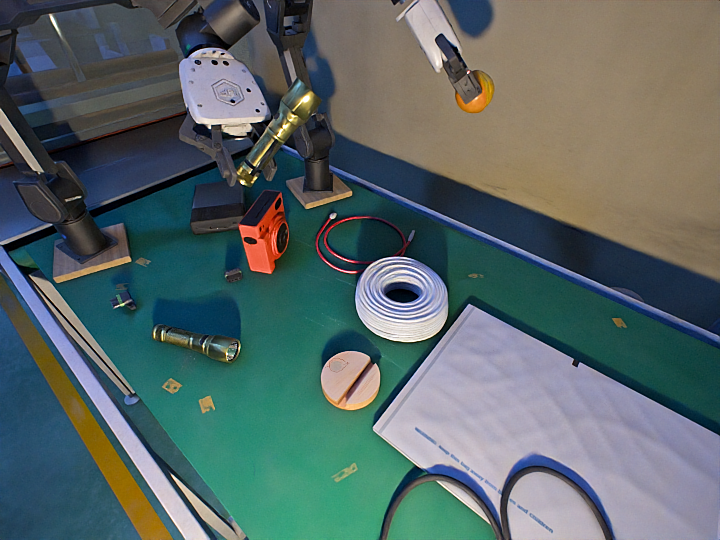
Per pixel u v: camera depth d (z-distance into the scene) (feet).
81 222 2.315
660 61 2.451
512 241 3.938
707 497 1.470
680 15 2.283
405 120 4.016
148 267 2.465
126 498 3.727
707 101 2.405
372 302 2.028
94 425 4.267
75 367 1.935
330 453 1.605
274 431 1.672
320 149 2.870
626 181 2.947
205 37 1.569
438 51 1.784
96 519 3.592
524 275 2.464
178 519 1.445
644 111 2.643
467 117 3.536
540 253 3.794
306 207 2.988
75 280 2.364
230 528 2.747
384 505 1.463
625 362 1.972
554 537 1.367
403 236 2.730
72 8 1.528
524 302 2.282
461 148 3.752
